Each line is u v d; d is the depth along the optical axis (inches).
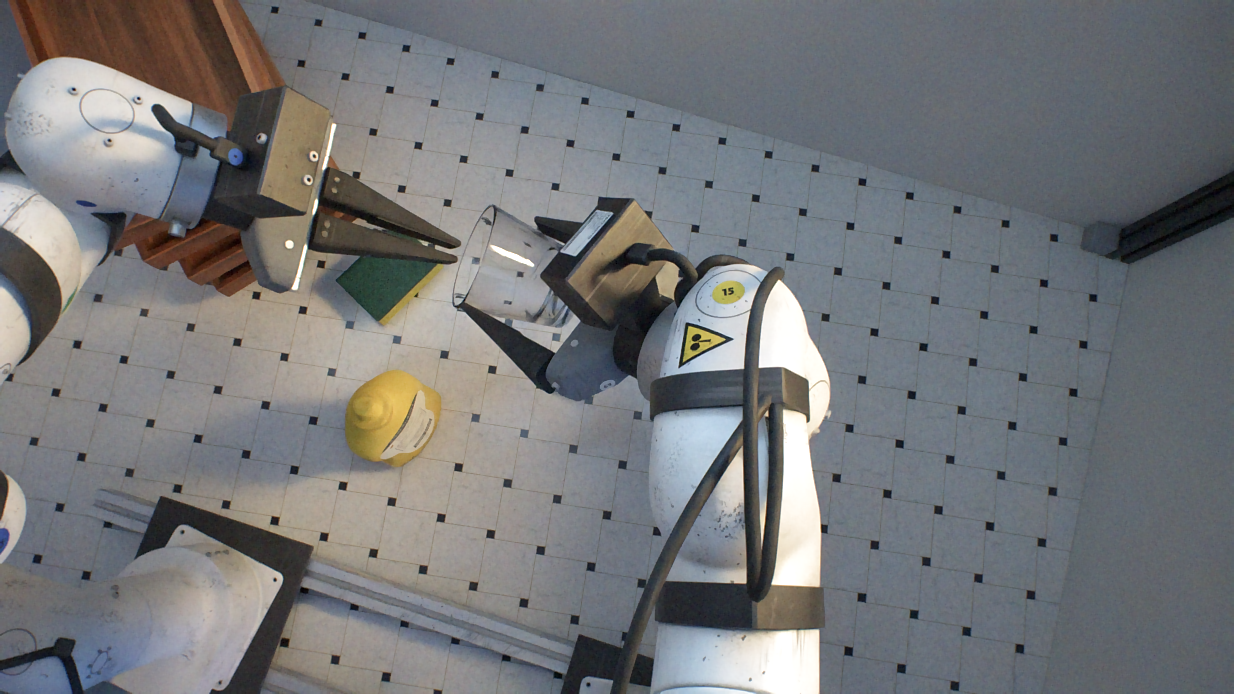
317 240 21.87
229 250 33.33
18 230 16.66
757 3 29.98
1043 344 37.31
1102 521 34.02
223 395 36.89
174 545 34.07
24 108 17.64
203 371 37.10
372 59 39.99
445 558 35.55
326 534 35.74
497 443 36.48
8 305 16.60
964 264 38.02
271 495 36.06
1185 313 32.84
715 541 14.70
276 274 21.04
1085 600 33.53
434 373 37.07
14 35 35.14
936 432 36.56
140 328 37.47
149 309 37.64
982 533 35.73
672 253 17.29
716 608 14.51
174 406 36.80
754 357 14.55
